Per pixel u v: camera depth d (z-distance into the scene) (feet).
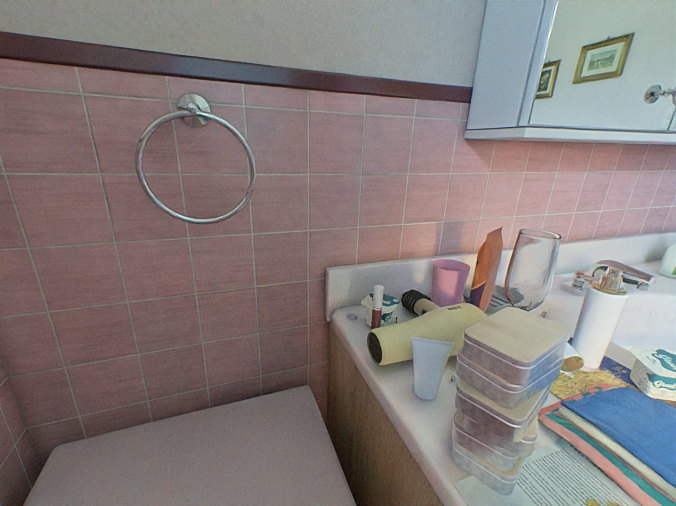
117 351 1.862
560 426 1.266
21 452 1.774
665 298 2.612
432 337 1.586
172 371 2.018
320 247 2.095
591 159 2.699
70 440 1.938
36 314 1.663
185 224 1.765
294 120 1.786
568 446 1.236
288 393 2.144
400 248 2.321
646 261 3.350
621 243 3.101
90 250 1.651
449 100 2.062
